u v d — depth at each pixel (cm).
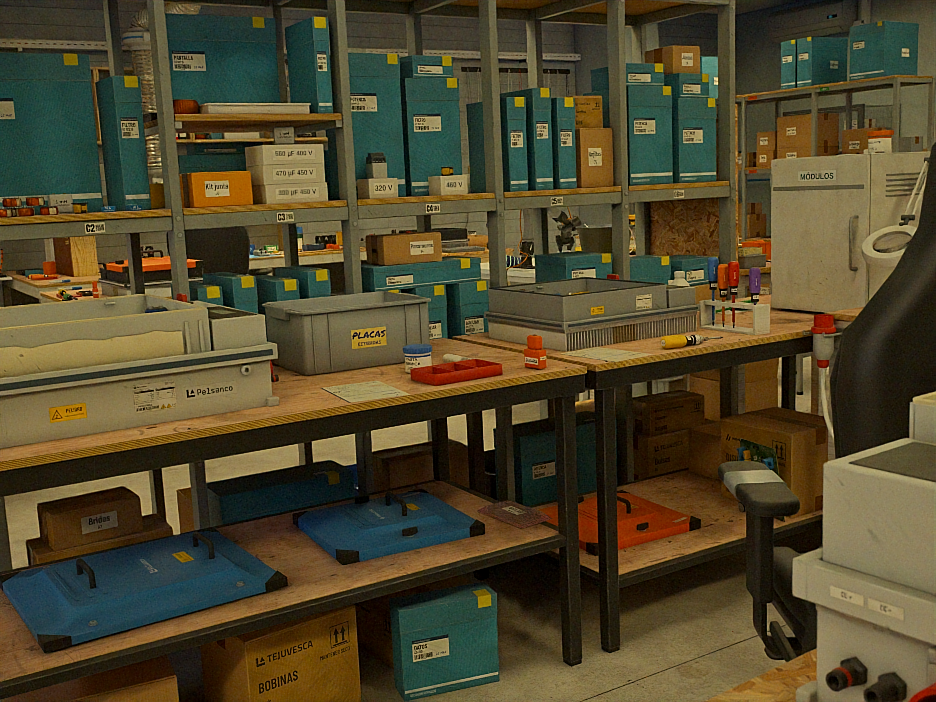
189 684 271.8
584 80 1028.0
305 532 277.5
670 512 322.4
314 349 264.7
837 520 85.8
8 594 238.2
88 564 247.0
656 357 273.4
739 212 910.0
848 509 84.8
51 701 219.8
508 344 302.7
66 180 283.8
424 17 944.0
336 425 226.8
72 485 468.6
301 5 341.8
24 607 228.4
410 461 327.0
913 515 80.0
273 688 240.9
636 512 318.1
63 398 206.4
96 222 266.9
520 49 1002.1
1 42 753.9
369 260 325.8
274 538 274.9
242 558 253.0
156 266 493.6
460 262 328.9
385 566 250.8
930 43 949.0
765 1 1061.8
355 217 304.8
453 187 323.9
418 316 278.9
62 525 273.0
